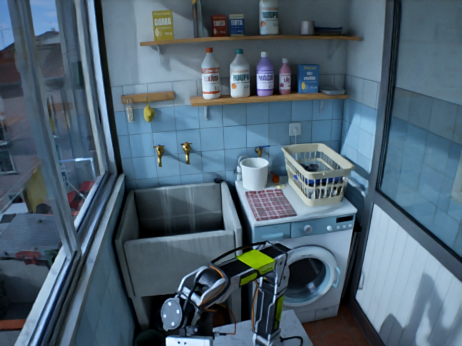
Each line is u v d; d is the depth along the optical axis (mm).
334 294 1975
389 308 1659
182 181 2148
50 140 1035
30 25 894
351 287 2094
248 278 721
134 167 2059
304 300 1903
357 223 2023
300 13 1857
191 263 1682
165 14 1642
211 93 1828
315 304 1981
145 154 2039
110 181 1924
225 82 1946
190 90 1933
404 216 1487
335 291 1966
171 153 2064
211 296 631
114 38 1754
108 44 1761
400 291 1551
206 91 1828
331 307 2023
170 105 1948
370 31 1688
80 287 1088
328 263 1803
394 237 1595
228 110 2015
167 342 594
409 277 1477
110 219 1566
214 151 2104
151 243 1601
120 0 1679
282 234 1697
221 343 1101
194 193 2144
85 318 1058
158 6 1726
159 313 2081
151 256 1629
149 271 1663
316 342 1900
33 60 928
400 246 1544
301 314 1999
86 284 1104
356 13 1799
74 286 1087
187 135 2035
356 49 1867
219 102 1777
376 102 1722
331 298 1985
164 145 1964
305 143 2181
